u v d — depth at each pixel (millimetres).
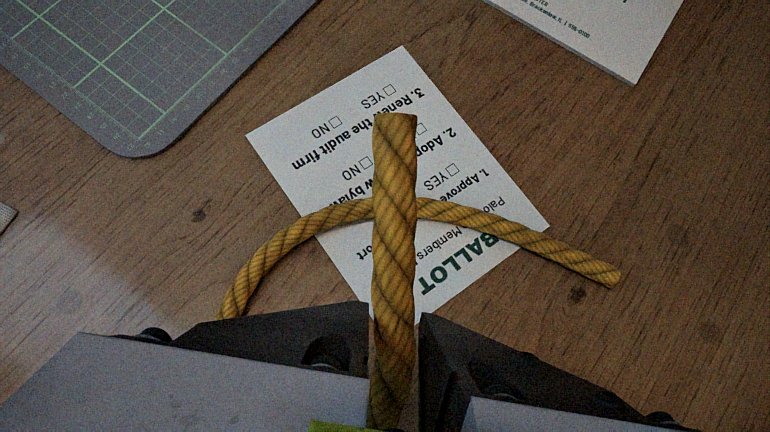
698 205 282
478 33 306
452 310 255
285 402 64
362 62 294
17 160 262
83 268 248
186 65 282
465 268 261
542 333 255
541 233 259
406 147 118
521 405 71
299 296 252
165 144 268
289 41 295
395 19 305
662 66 308
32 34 282
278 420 61
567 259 256
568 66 304
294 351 82
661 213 279
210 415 60
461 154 280
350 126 280
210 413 60
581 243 270
